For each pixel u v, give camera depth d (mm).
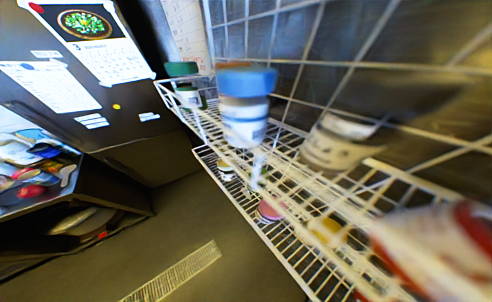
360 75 67
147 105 764
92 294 832
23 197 538
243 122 113
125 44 553
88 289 850
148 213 1096
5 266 726
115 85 630
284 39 148
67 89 559
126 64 597
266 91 95
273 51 165
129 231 1119
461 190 106
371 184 161
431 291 53
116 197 846
